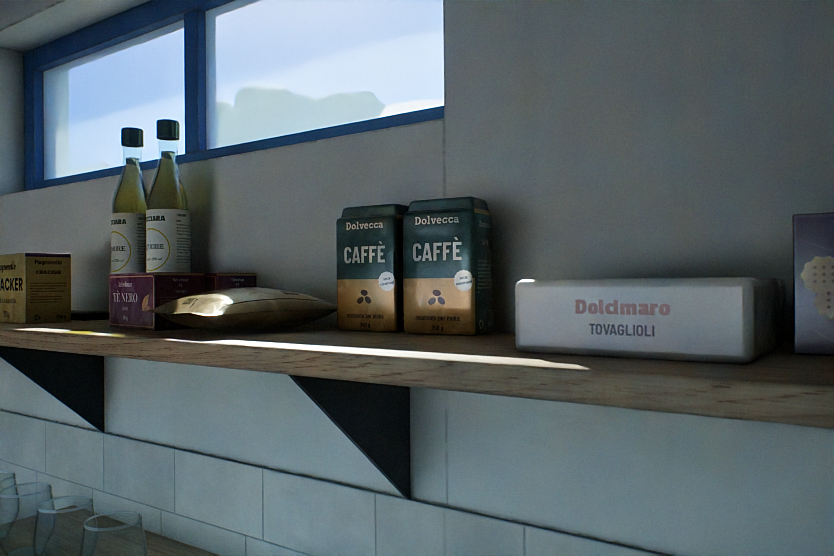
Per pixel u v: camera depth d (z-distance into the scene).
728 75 0.612
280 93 1.114
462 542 0.767
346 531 0.867
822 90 0.570
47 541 1.068
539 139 0.719
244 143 1.132
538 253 0.719
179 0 1.232
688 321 0.451
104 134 1.414
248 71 1.158
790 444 0.584
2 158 1.530
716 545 0.618
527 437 0.727
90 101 1.445
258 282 0.969
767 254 0.594
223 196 1.013
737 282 0.435
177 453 1.069
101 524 1.142
